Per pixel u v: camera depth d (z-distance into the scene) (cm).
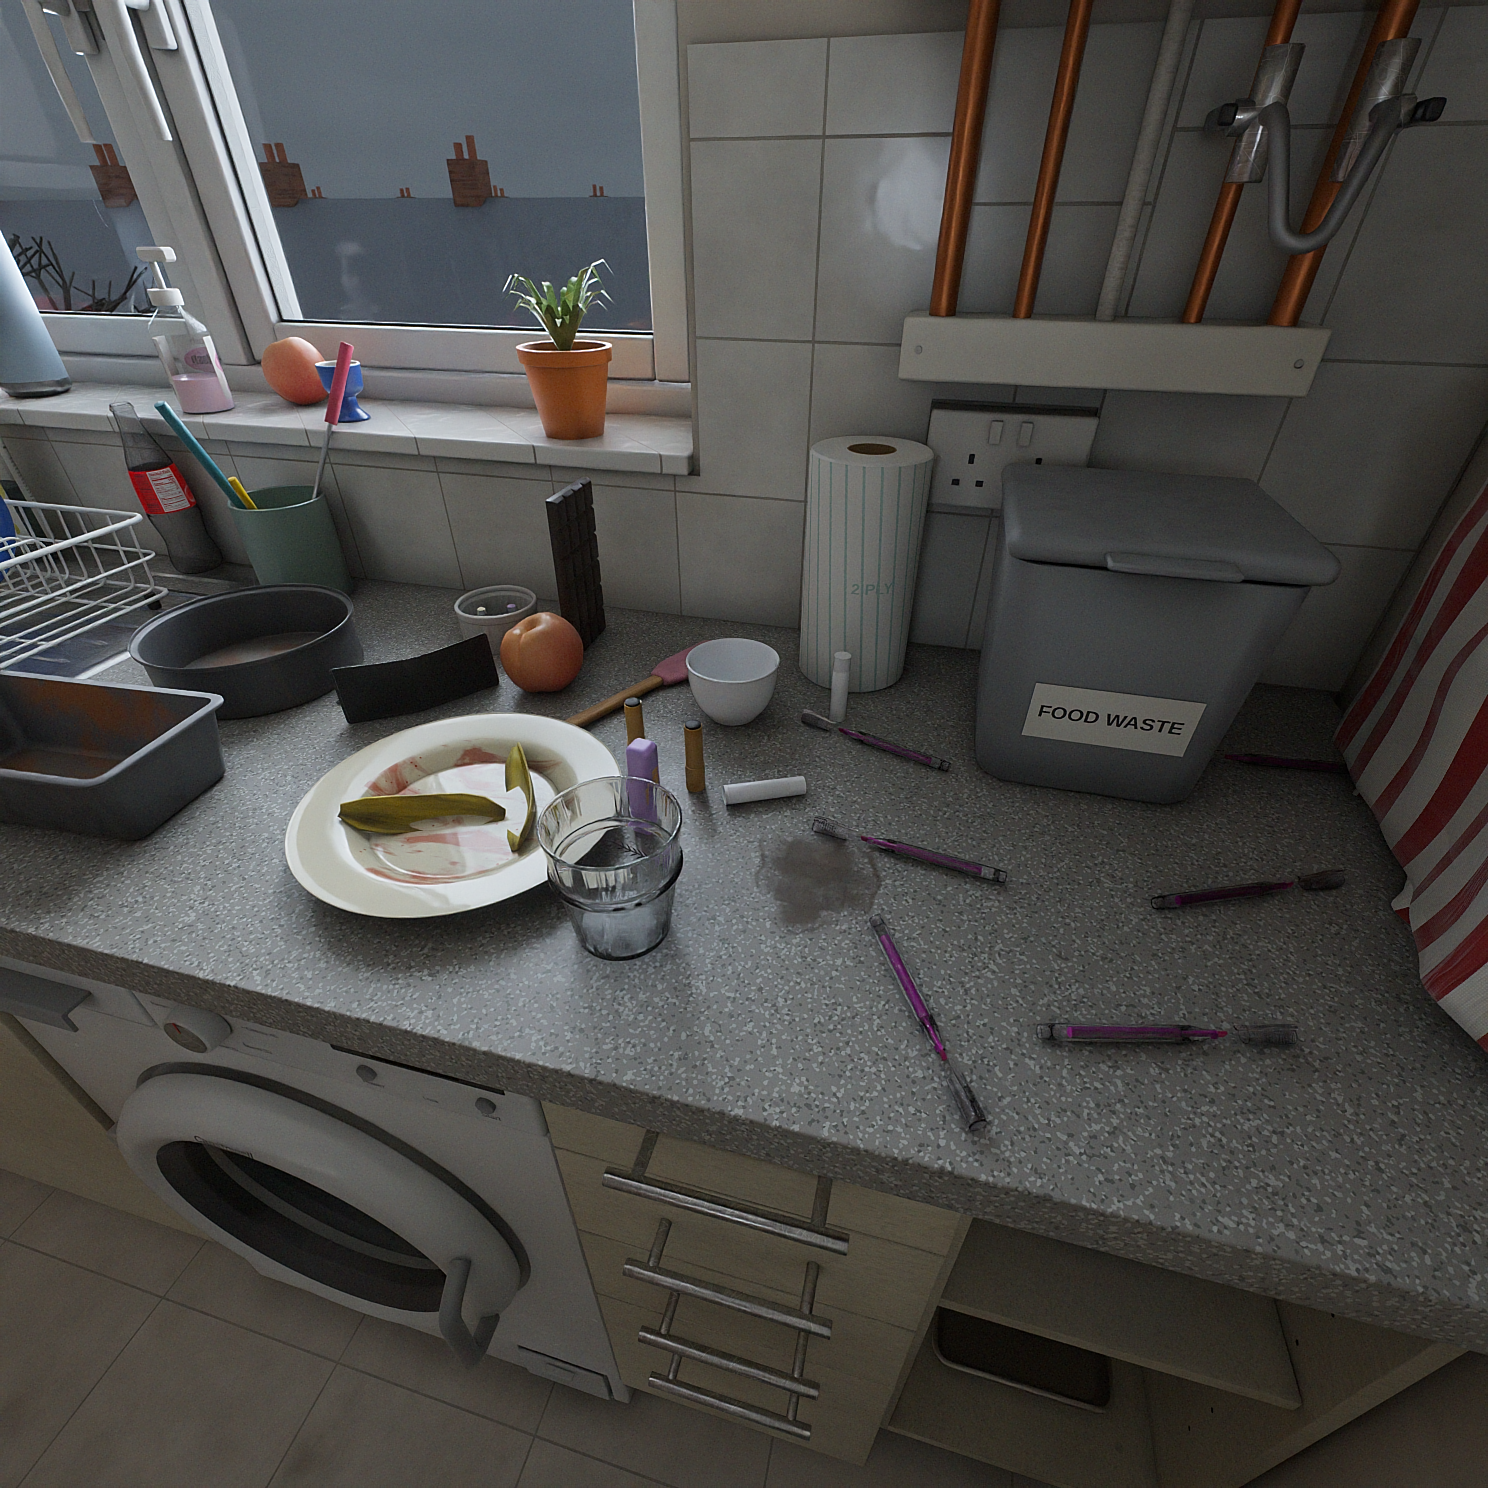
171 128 91.7
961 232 58.8
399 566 97.4
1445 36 50.3
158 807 57.6
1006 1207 37.8
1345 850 56.8
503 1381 102.0
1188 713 55.1
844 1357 66.0
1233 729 70.5
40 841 57.0
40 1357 104.0
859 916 51.1
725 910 51.5
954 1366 88.4
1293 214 57.1
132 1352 104.5
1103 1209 35.8
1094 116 56.8
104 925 50.2
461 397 100.6
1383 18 47.4
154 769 56.5
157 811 57.6
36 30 83.7
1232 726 70.9
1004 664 57.4
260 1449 96.3
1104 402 67.1
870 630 71.6
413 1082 57.3
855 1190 48.4
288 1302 109.4
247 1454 95.9
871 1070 41.7
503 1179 64.8
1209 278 56.7
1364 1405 55.3
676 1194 46.5
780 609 87.0
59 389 104.6
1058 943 49.2
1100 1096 40.5
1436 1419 51.5
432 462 87.7
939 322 61.4
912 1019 44.4
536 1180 63.1
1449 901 44.7
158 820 57.9
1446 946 42.6
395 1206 64.3
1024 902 52.2
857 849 56.6
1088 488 59.2
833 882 53.8
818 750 67.4
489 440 83.4
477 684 75.2
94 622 89.6
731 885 53.5
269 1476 94.2
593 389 81.4
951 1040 43.3
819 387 72.4
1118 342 59.1
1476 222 54.8
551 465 84.1
